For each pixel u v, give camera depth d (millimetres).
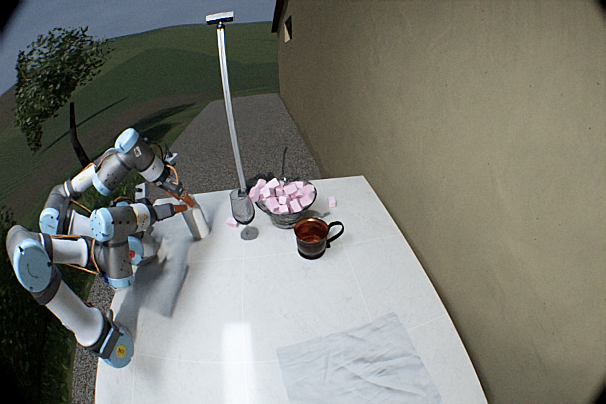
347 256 639
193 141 3813
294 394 330
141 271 556
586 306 144
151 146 3969
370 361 386
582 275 184
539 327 287
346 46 1323
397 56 832
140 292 494
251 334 444
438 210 791
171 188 489
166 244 660
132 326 400
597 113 117
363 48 1109
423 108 770
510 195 445
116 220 295
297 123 3988
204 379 336
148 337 389
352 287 552
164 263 594
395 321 461
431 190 821
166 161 497
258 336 441
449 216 728
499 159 469
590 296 140
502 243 481
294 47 3173
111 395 211
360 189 917
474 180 584
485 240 553
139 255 456
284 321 476
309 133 3060
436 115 706
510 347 375
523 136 368
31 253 102
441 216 776
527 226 387
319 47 1912
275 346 423
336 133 1915
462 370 319
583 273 182
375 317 477
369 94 1190
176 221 757
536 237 355
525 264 387
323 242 600
